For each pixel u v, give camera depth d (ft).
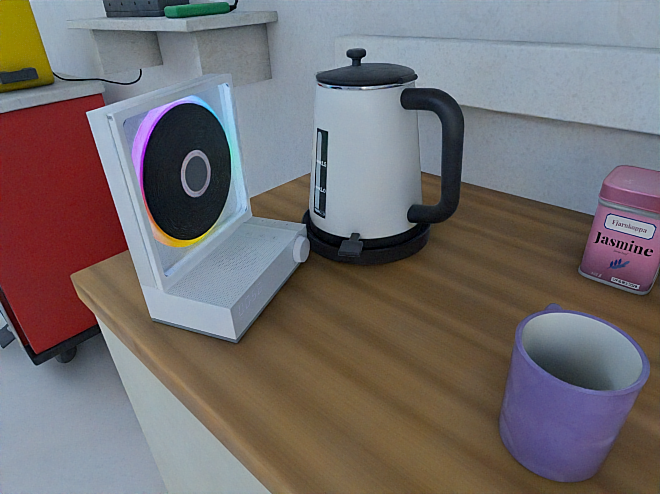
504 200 2.293
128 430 4.642
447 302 1.592
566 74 1.816
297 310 1.594
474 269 1.764
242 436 1.153
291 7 2.899
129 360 1.873
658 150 1.834
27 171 4.352
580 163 2.069
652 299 1.548
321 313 1.573
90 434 4.617
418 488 1.011
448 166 1.588
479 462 1.058
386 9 2.437
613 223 1.536
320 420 1.185
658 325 1.432
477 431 1.131
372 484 1.025
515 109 2.017
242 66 3.079
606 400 0.840
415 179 1.799
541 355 1.113
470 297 1.611
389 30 2.477
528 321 1.025
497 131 2.284
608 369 1.024
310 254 1.923
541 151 2.171
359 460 1.079
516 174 2.307
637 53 1.625
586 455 0.934
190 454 1.791
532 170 2.240
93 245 5.084
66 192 4.685
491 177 2.411
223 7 2.993
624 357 0.972
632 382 0.930
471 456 1.072
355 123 1.616
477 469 1.043
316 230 1.928
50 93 4.257
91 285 1.795
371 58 2.441
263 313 1.589
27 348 5.102
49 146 4.426
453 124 1.513
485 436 1.118
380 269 1.796
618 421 0.886
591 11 1.801
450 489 1.005
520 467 1.041
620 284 1.602
